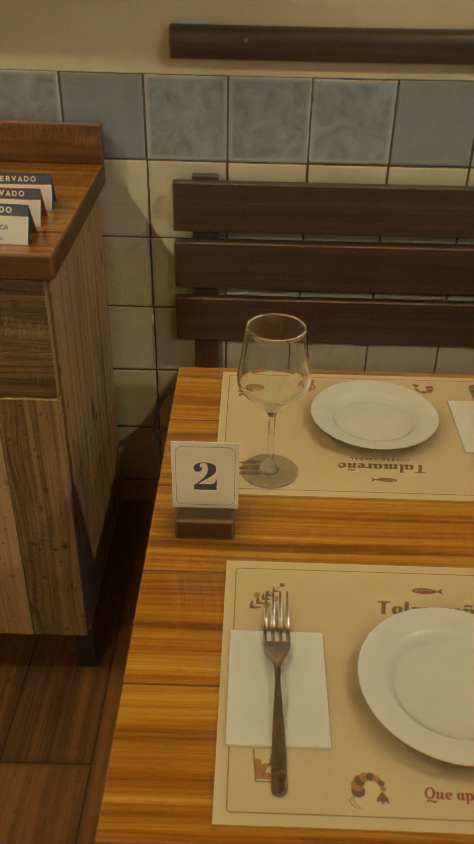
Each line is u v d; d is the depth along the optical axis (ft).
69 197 4.394
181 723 2.232
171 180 5.079
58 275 4.055
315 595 2.632
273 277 5.249
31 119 4.902
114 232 5.271
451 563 2.779
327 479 3.148
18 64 4.737
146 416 6.041
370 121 4.861
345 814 2.019
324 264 5.193
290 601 2.608
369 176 5.037
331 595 2.634
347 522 2.947
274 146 4.952
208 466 2.766
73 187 4.537
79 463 4.682
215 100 4.816
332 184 4.941
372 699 2.238
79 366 4.608
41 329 3.970
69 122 4.814
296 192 4.946
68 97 4.828
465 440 3.378
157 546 2.822
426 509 3.017
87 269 4.758
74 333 4.455
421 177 5.034
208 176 4.979
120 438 6.155
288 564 2.750
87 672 5.410
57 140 4.835
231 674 2.357
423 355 5.708
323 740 2.182
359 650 2.447
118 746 2.170
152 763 2.130
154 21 4.597
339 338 5.478
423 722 2.224
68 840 4.474
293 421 3.486
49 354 4.045
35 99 4.839
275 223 5.054
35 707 5.178
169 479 3.140
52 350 4.038
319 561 2.774
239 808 2.026
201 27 4.568
